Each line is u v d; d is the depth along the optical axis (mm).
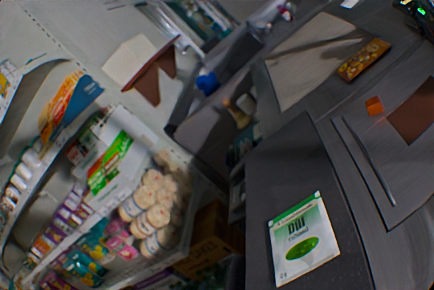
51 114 1280
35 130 1635
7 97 1109
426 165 310
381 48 568
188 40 2641
